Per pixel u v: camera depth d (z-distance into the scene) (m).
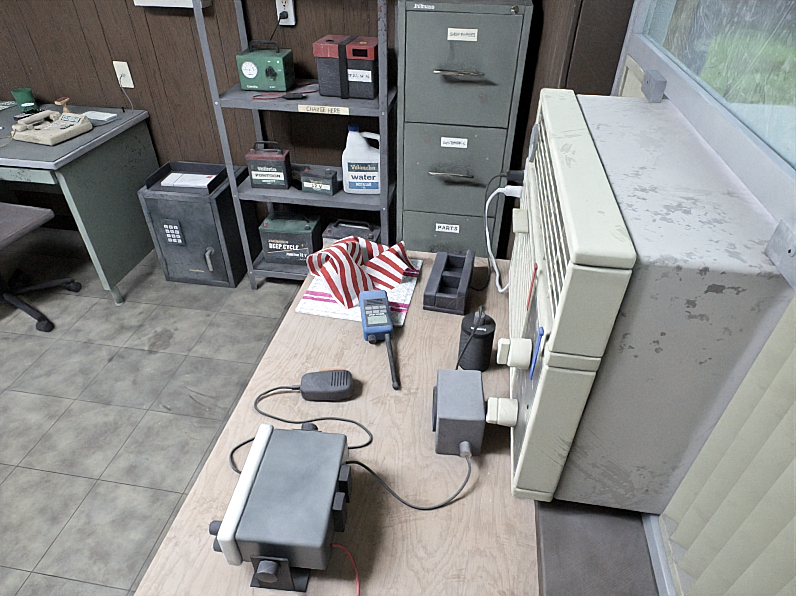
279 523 0.595
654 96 0.673
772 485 0.391
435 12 1.455
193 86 2.374
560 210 0.491
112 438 1.838
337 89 2.006
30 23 2.319
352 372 0.921
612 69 0.904
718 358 0.414
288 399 0.869
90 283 2.593
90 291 2.539
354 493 0.730
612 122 0.611
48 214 2.241
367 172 2.181
